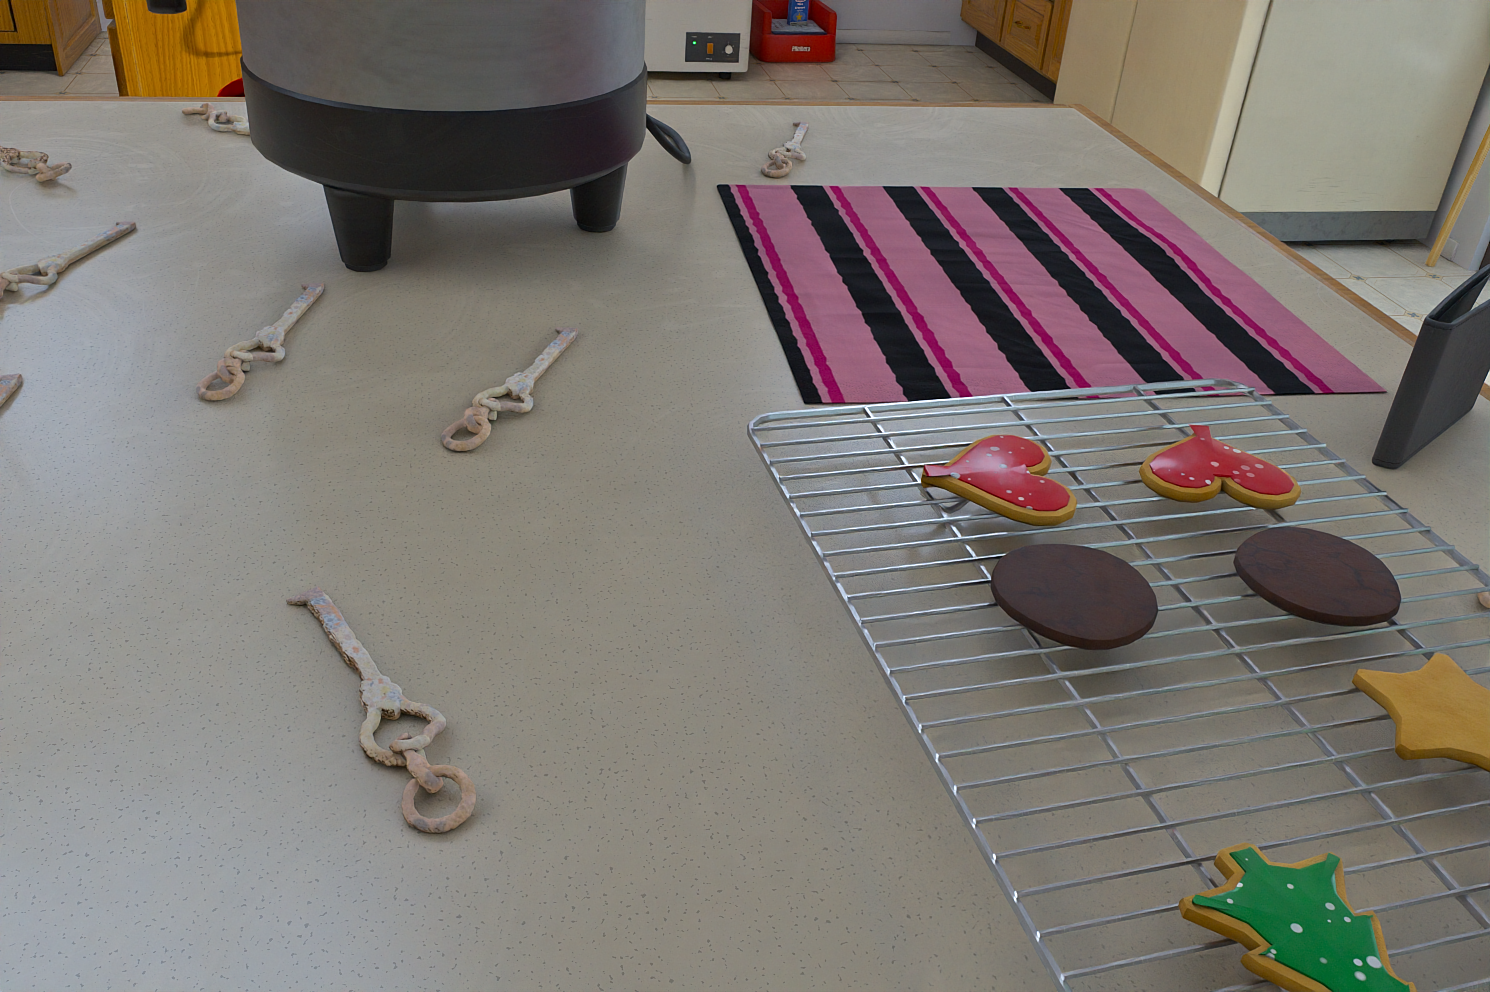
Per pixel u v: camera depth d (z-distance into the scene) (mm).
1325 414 657
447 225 794
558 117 681
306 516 521
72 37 4259
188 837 378
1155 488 541
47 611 460
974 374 666
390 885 368
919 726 414
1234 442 625
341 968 344
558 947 354
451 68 645
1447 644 467
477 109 660
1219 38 3192
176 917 354
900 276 770
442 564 499
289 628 461
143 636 452
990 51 5140
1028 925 350
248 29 678
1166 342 715
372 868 373
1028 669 469
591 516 534
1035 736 439
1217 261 825
